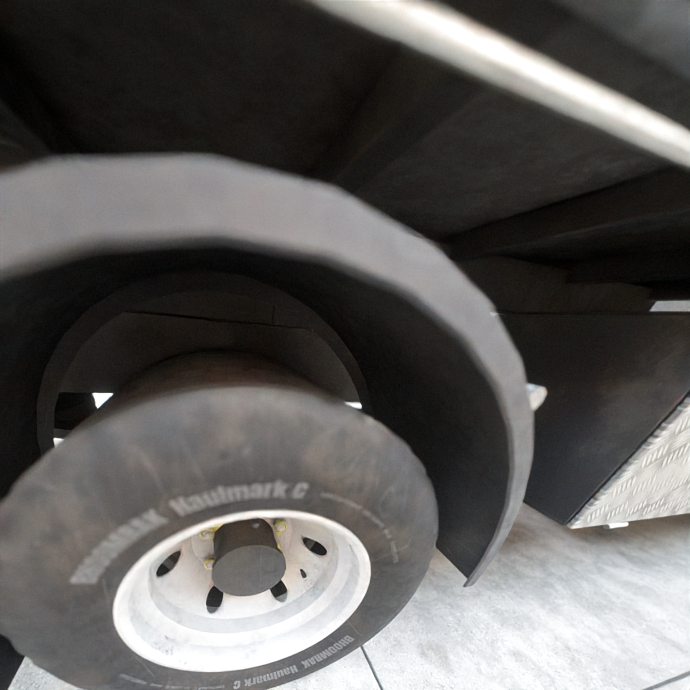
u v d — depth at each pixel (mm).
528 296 811
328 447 277
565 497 604
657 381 466
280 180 149
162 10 244
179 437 235
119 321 619
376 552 427
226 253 335
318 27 244
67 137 454
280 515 342
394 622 858
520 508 1539
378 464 308
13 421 482
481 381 327
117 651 414
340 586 563
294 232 162
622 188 410
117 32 268
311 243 167
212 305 634
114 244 148
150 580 465
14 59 313
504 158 388
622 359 503
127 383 424
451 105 239
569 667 788
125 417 236
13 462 510
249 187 148
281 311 675
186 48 277
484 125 333
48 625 327
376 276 186
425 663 759
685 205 359
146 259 347
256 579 532
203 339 679
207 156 464
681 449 511
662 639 897
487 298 785
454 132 350
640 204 395
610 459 530
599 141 339
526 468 357
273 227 159
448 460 523
